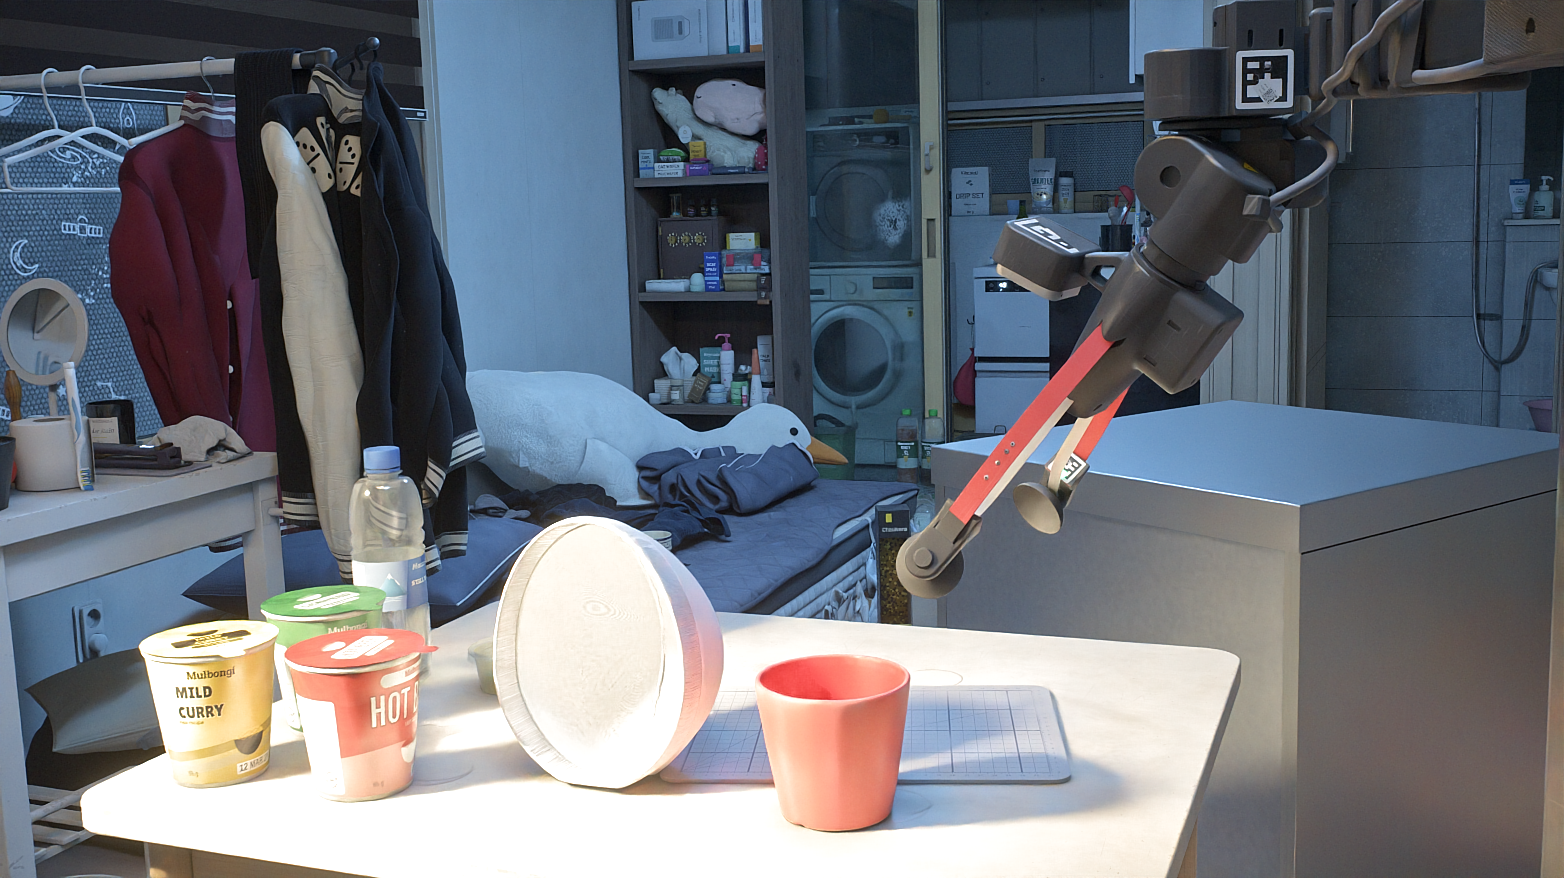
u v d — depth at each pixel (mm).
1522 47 449
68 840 2297
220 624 1216
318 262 2454
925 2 5248
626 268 5465
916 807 1081
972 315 7025
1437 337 6319
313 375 2475
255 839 1078
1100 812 1063
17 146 2783
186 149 2638
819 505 4486
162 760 1222
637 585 1218
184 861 1163
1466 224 6220
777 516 4341
